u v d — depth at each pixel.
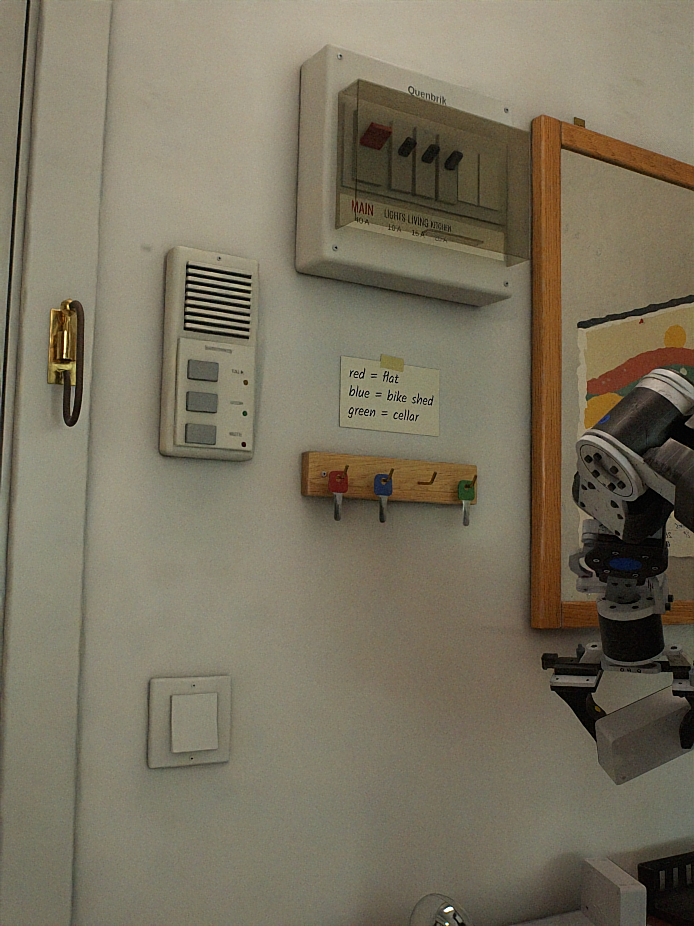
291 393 1.052
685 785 1.330
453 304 1.173
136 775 0.938
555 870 1.201
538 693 1.204
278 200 1.059
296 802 1.024
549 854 1.197
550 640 1.219
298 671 1.035
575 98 1.303
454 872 1.122
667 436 0.699
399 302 1.132
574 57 1.307
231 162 1.032
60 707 0.890
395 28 1.155
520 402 1.218
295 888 1.017
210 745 0.959
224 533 1.002
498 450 1.194
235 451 0.987
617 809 1.261
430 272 1.082
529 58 1.264
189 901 0.957
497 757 1.165
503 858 1.160
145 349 0.970
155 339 0.976
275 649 1.023
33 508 0.890
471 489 1.131
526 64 1.261
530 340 1.233
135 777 0.938
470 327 1.184
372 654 1.084
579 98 1.307
